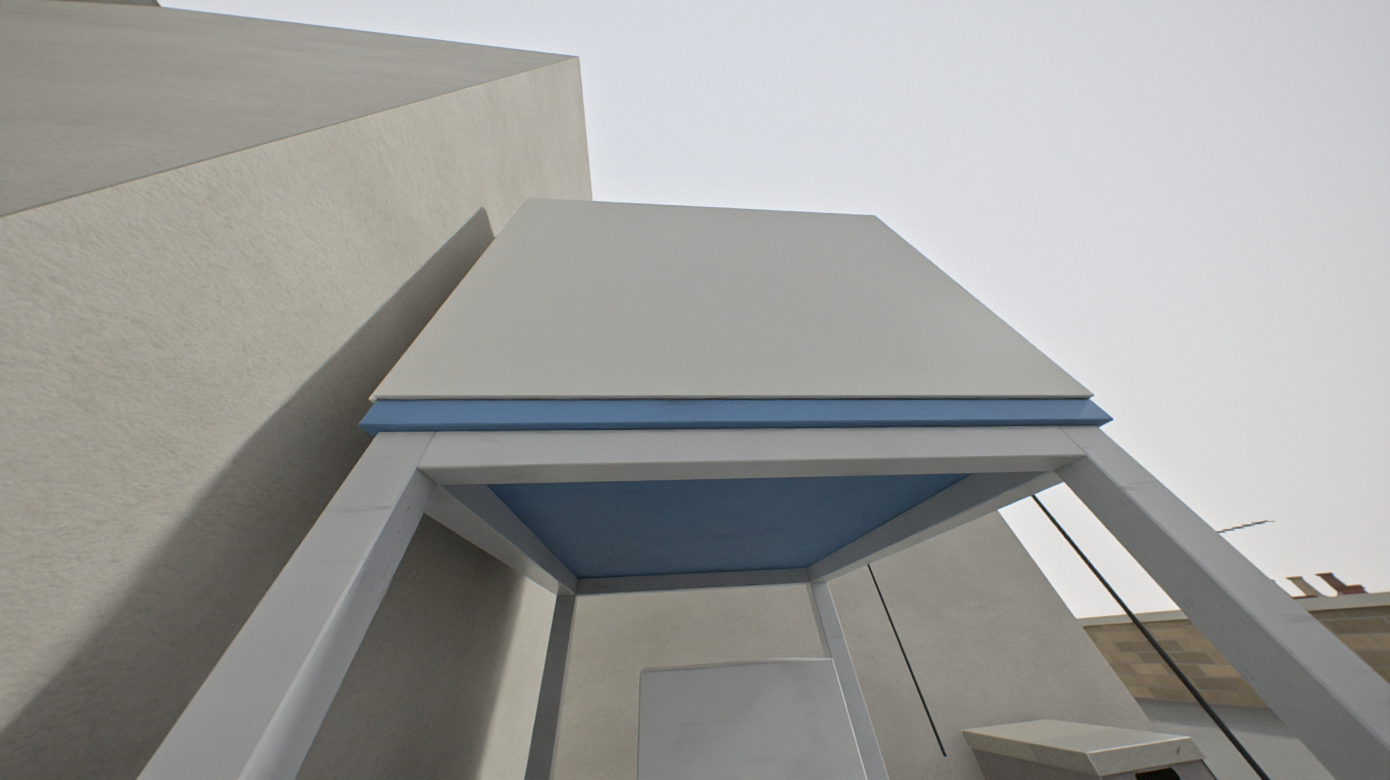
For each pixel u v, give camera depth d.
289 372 0.305
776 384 0.354
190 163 0.237
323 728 0.350
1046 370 0.401
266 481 0.289
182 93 0.374
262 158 0.278
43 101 0.307
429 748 0.533
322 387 0.337
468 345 0.364
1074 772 0.990
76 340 0.190
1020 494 0.420
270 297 0.288
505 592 0.820
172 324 0.229
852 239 0.645
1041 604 1.692
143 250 0.214
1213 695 2.368
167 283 0.226
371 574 0.236
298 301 0.311
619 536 0.604
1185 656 2.494
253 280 0.275
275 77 0.489
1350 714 0.208
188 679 0.243
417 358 0.345
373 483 0.267
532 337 0.380
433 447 0.292
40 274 0.178
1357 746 0.206
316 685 0.197
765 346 0.397
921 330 0.443
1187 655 2.485
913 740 1.308
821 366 0.379
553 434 0.310
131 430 0.212
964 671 1.474
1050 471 0.367
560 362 0.355
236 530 0.269
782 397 0.346
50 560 0.184
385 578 0.248
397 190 0.428
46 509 0.182
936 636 1.556
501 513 0.437
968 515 0.482
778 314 0.446
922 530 0.540
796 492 0.479
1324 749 0.216
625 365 0.358
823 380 0.363
